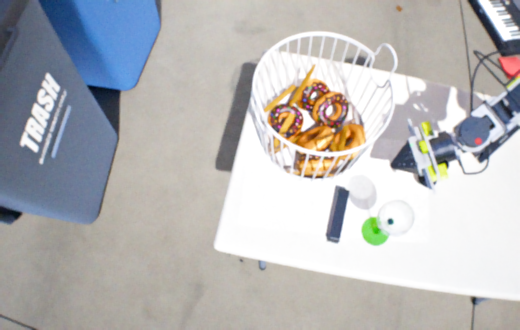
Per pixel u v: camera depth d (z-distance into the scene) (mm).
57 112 1179
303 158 877
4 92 879
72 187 1354
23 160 1012
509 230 892
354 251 880
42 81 1058
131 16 1627
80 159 1398
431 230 896
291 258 875
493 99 723
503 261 862
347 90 1044
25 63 953
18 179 995
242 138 992
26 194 1061
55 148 1179
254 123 1005
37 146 1081
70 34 1406
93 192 1554
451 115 1017
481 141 676
